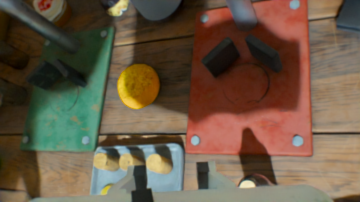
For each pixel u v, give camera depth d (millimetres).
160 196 214
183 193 216
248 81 465
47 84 610
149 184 488
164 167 455
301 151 409
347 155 398
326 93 430
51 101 609
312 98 436
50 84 614
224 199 208
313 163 411
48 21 555
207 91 486
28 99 655
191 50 535
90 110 565
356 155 395
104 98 571
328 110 423
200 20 527
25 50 706
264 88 453
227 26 507
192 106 489
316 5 473
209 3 550
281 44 462
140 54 576
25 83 673
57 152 583
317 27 462
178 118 507
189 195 213
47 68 584
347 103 416
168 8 537
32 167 596
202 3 555
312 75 445
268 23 480
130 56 583
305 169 412
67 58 627
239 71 476
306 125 416
